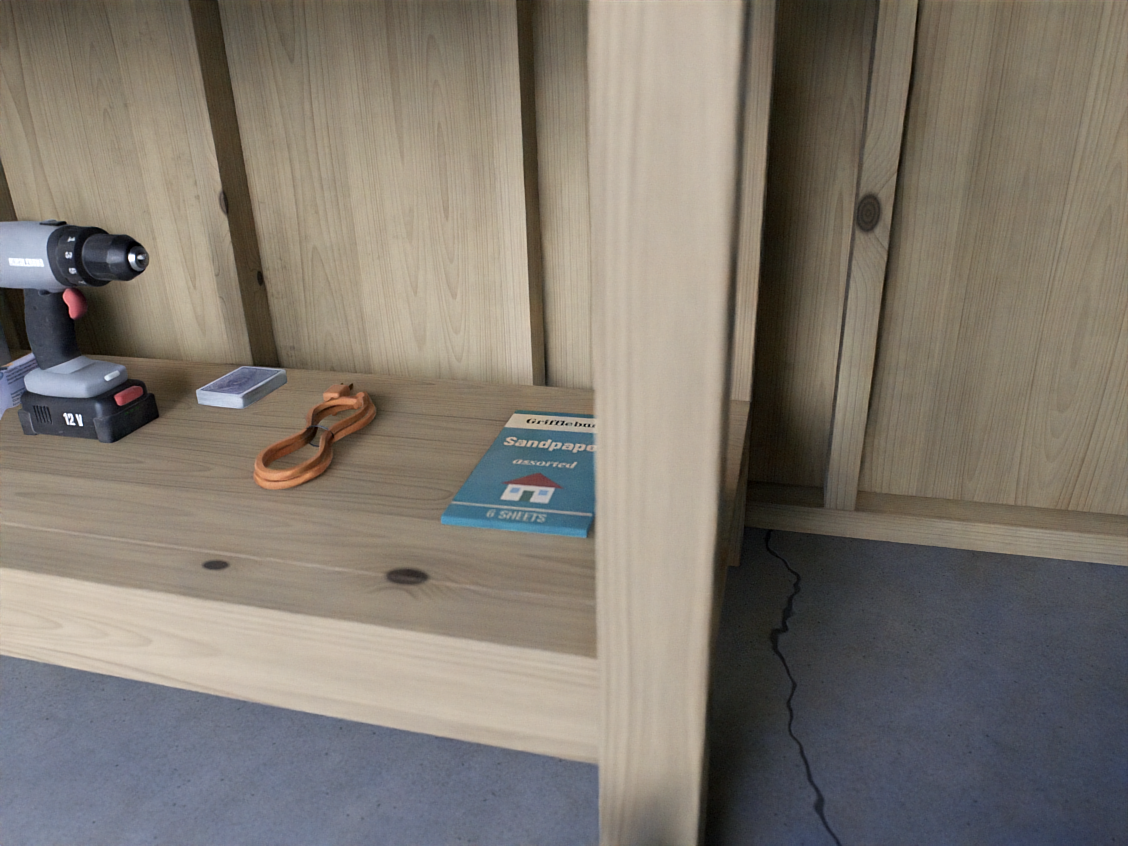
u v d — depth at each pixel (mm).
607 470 476
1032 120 905
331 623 592
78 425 880
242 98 1123
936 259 985
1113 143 894
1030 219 944
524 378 1116
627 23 382
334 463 822
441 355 1202
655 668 524
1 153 1253
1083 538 1012
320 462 798
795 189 994
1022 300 979
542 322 1136
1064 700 808
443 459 824
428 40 1032
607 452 472
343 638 595
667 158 401
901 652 880
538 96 1026
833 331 1049
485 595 614
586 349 1142
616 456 471
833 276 1023
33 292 850
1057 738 763
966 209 956
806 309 1047
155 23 1111
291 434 888
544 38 997
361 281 1187
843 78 935
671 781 558
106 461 838
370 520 718
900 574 1011
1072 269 953
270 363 1257
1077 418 1016
